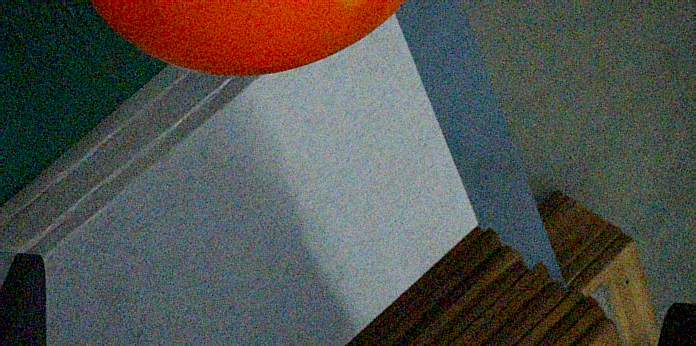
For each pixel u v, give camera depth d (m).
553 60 1.663
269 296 0.675
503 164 0.843
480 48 1.572
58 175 0.604
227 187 0.625
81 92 0.298
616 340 0.796
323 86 0.633
